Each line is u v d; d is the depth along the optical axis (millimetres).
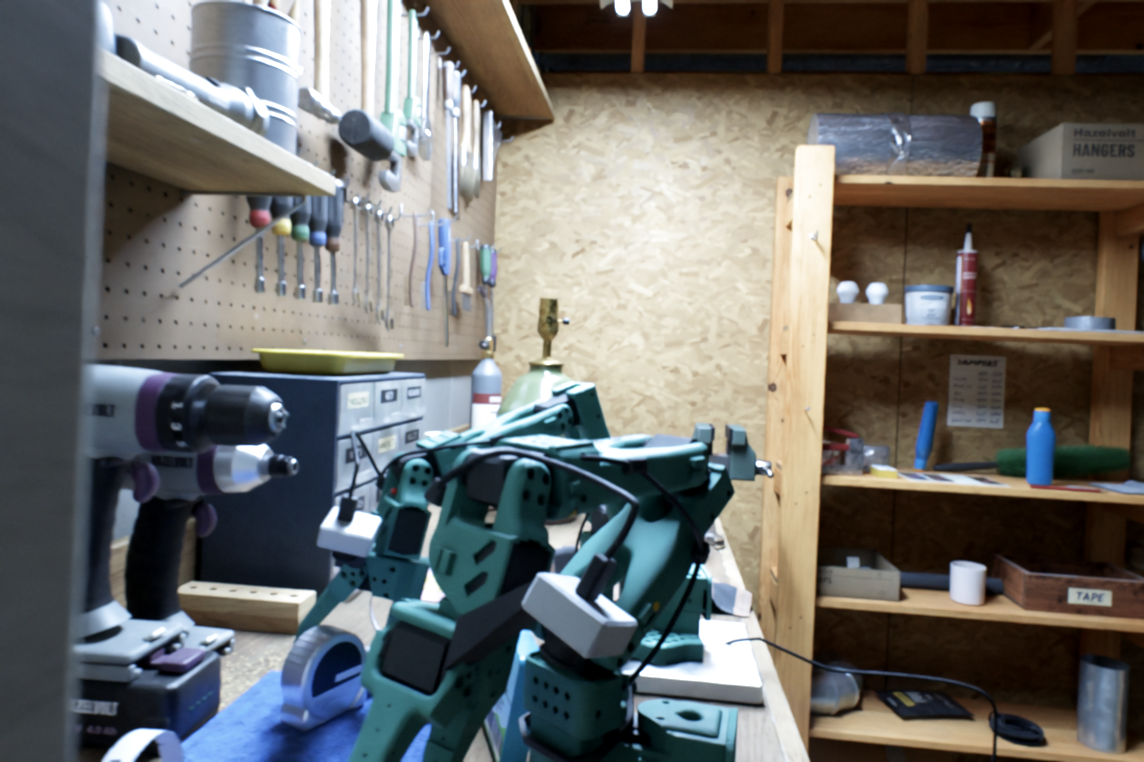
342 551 536
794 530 1861
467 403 2146
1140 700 2113
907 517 2185
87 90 141
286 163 697
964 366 2166
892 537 2194
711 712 434
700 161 2254
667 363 2264
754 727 612
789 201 2115
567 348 2299
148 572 679
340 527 538
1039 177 1952
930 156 1920
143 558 679
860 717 1970
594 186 2290
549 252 2305
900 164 1934
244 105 652
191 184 774
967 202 2042
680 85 2261
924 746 1864
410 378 1143
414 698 323
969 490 1853
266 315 984
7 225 125
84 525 560
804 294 1859
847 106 2205
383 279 1389
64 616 141
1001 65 2882
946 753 1967
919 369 2181
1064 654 2136
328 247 1091
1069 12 2148
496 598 319
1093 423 2096
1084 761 1822
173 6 775
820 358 1854
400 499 594
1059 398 2138
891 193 1980
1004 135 2156
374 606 858
